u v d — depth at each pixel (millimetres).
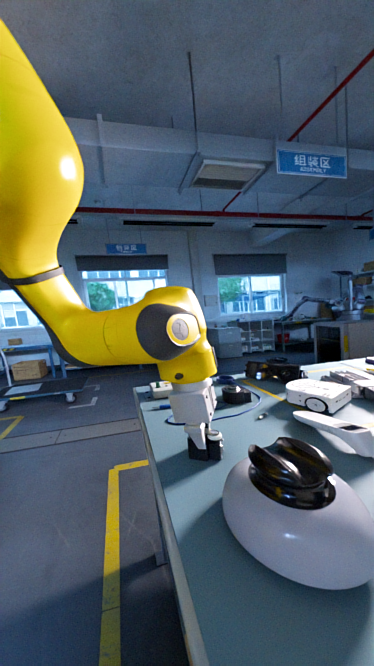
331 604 171
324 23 1321
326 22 1317
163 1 1185
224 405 549
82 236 4025
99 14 1219
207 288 4608
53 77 1513
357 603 171
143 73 1526
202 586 188
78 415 2016
